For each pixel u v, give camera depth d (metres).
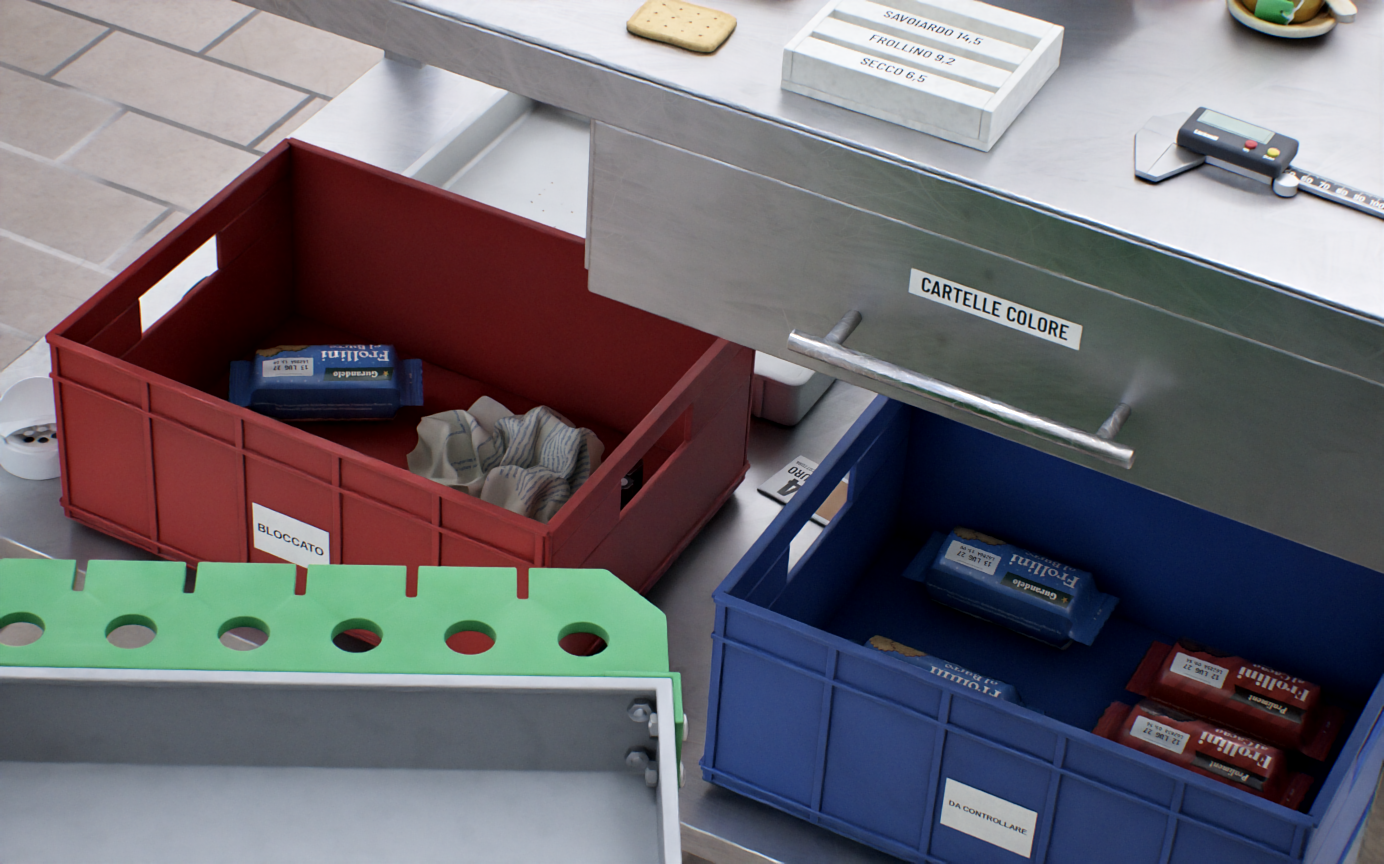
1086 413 1.694
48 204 3.077
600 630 1.460
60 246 3.021
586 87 1.728
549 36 1.730
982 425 1.733
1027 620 2.170
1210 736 2.047
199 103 3.237
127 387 2.142
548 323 2.335
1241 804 1.862
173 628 1.440
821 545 2.124
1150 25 1.778
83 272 2.989
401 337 2.417
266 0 1.806
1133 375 1.666
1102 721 2.078
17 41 3.318
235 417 2.101
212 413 2.114
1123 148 1.672
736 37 1.740
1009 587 2.172
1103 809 1.918
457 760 1.446
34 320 2.923
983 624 2.211
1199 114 1.672
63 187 3.102
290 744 1.435
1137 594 2.205
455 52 1.759
